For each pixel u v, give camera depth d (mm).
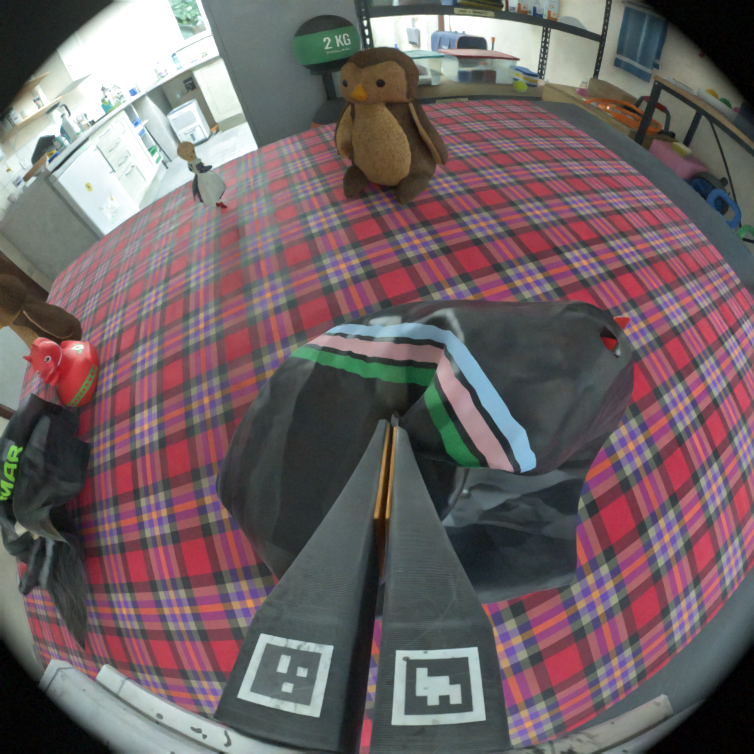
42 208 831
